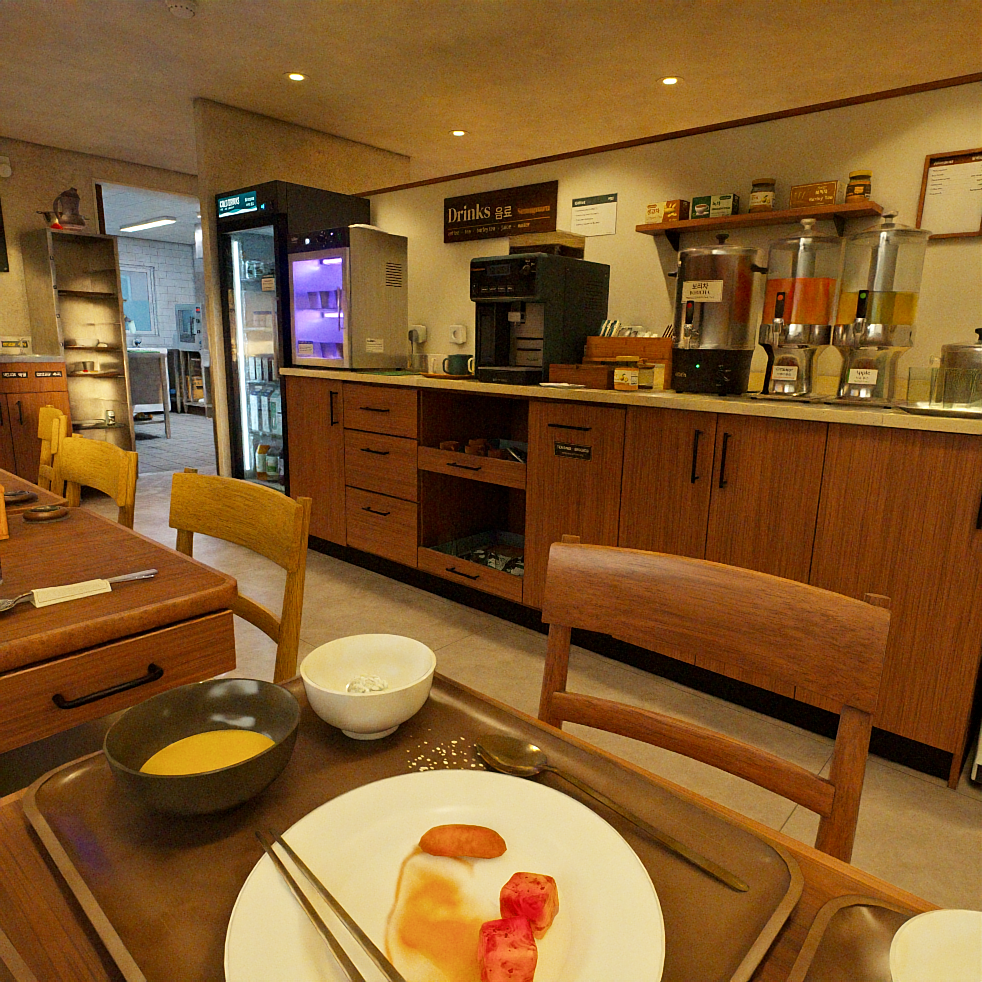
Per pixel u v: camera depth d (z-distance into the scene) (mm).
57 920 374
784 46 2655
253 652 2313
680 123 3603
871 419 1631
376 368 3443
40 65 3018
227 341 3610
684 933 371
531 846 419
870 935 366
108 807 459
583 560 882
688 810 453
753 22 2465
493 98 3297
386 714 513
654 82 3049
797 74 2924
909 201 2036
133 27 2622
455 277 3270
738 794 1637
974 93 1900
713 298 1992
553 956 349
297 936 345
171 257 9570
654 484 2065
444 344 3383
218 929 367
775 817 1559
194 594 849
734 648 793
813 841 1486
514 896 360
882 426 1645
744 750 788
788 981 328
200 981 337
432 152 4269
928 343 2056
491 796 452
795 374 1900
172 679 835
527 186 2909
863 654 701
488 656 2324
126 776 409
